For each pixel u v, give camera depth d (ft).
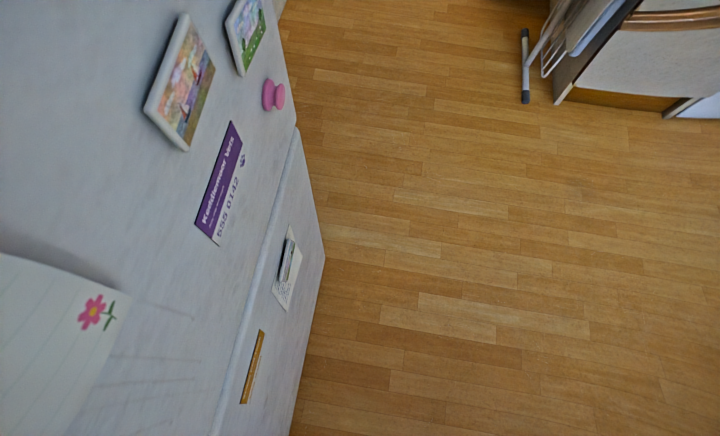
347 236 4.006
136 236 0.661
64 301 0.481
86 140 0.518
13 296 0.425
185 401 0.979
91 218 0.550
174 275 0.816
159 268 0.752
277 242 1.677
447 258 3.947
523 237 4.063
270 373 1.996
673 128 4.662
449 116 4.644
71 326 0.500
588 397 3.485
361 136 4.497
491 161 4.415
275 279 1.748
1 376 0.443
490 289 3.836
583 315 3.764
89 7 0.501
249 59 0.954
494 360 3.578
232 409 1.409
